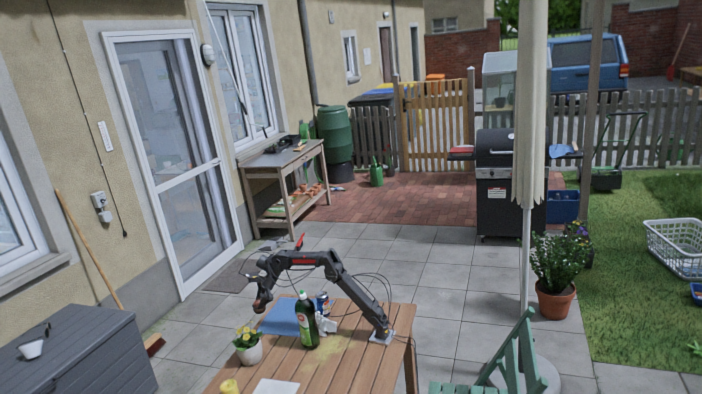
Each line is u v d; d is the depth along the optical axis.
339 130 6.062
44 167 2.676
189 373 2.913
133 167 3.305
